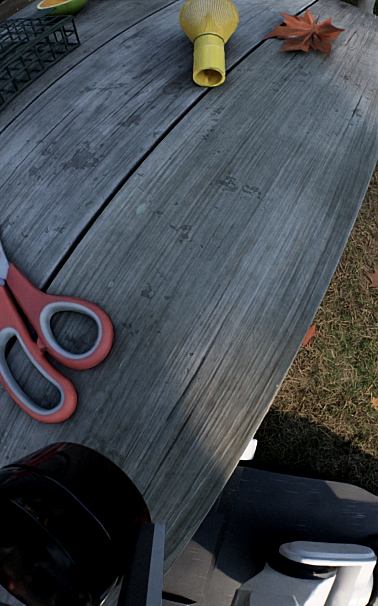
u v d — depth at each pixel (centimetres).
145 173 23.3
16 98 27.0
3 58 29.8
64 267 21.4
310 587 44.1
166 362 19.7
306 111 25.3
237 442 18.5
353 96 26.3
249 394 19.2
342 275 100.5
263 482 69.7
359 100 26.1
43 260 21.6
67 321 20.4
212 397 19.2
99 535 7.5
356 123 25.1
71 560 6.3
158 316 20.5
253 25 30.1
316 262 21.4
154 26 30.2
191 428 18.7
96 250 21.7
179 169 23.4
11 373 19.5
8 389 18.1
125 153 23.9
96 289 21.0
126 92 26.2
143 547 7.7
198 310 20.6
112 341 19.5
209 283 21.0
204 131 24.5
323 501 68.0
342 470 85.2
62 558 6.3
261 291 20.8
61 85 27.1
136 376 19.5
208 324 20.3
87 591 6.2
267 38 29.0
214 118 24.9
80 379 19.5
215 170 23.3
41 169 23.8
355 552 52.4
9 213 22.7
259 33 29.5
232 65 27.4
